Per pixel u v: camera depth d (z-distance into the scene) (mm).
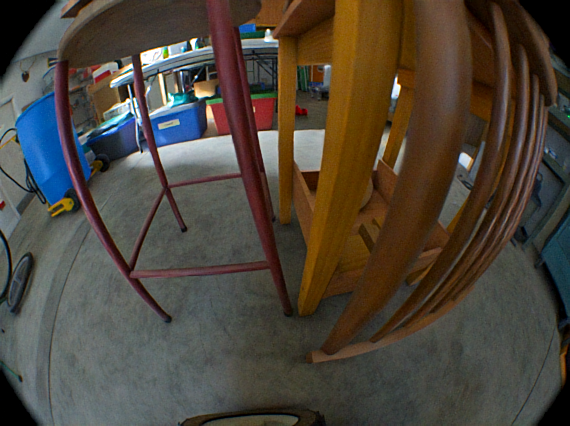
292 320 437
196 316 426
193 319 419
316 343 393
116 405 172
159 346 347
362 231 454
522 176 82
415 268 379
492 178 67
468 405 159
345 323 150
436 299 181
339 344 178
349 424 234
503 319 316
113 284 448
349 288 356
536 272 391
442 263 117
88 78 1526
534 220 552
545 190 396
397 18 53
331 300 476
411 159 67
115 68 1041
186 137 1306
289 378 331
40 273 352
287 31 217
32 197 946
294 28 197
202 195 794
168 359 328
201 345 372
